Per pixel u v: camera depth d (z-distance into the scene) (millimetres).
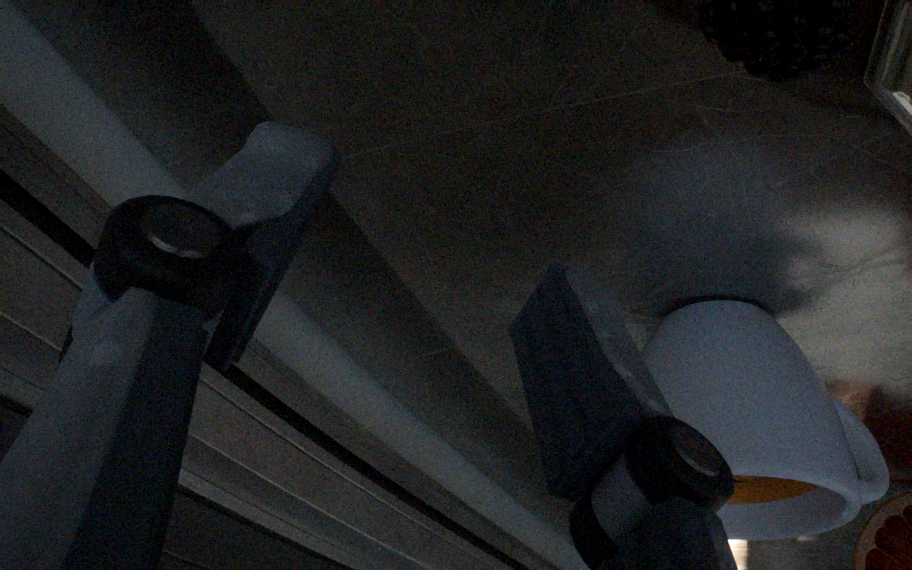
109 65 180
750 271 158
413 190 157
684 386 140
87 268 141
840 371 189
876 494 145
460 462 383
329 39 127
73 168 182
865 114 116
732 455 122
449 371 289
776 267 156
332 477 210
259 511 220
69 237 137
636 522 55
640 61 118
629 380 68
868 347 176
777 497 157
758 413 128
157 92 185
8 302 122
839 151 125
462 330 205
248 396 183
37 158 134
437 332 263
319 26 125
